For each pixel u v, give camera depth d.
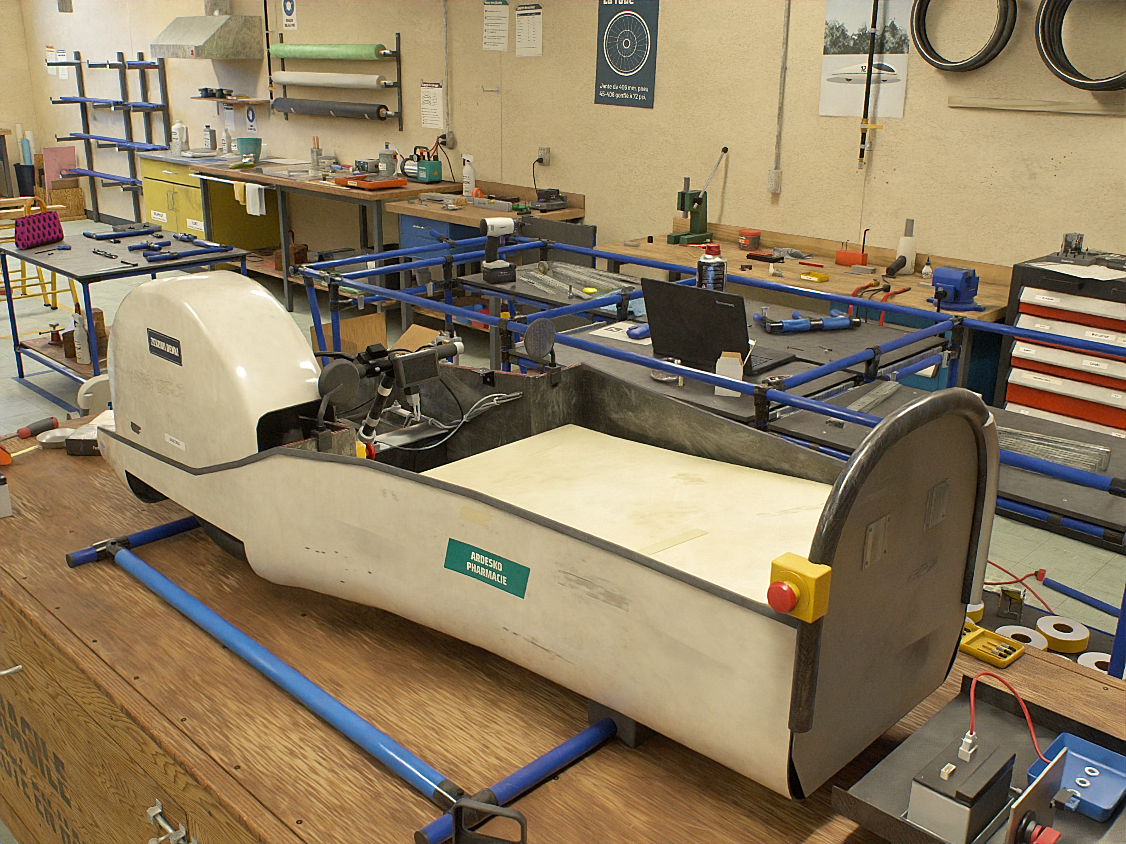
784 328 3.326
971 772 1.221
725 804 1.404
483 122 6.607
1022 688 1.662
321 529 1.683
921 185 4.725
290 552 1.727
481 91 6.559
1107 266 3.917
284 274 7.271
